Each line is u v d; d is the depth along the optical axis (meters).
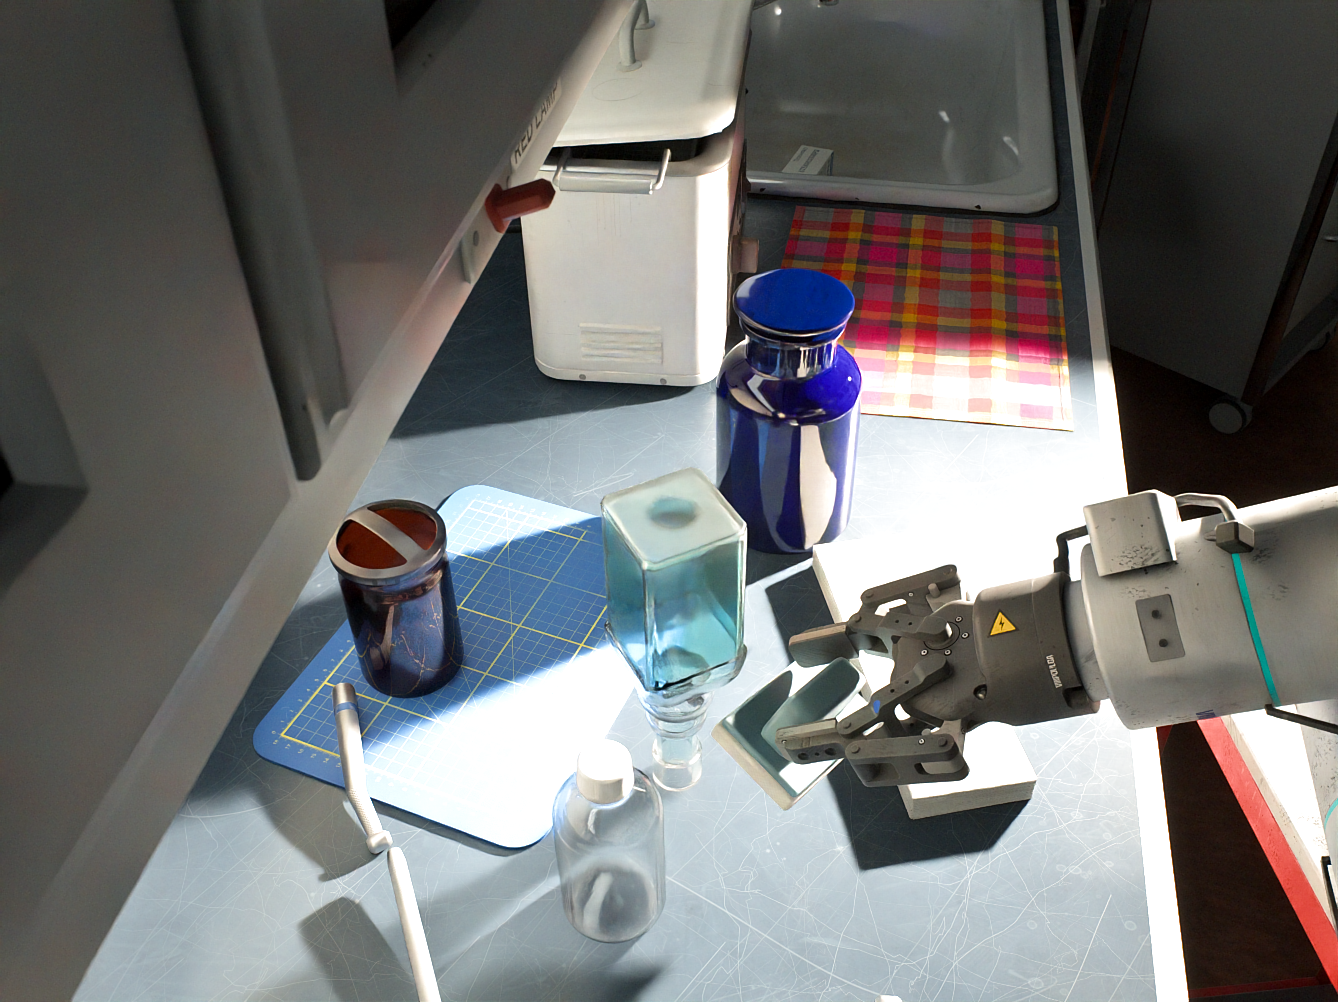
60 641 0.191
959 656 0.698
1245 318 2.344
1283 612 0.595
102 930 0.250
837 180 1.434
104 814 0.216
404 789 0.839
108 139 0.189
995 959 0.747
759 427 0.923
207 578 0.232
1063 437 1.109
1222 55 2.144
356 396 0.301
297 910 0.777
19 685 0.183
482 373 1.193
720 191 1.049
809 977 0.740
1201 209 2.301
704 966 0.746
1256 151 2.183
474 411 1.149
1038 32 1.738
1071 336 1.224
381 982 0.741
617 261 1.079
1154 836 0.808
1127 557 0.627
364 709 0.890
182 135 0.208
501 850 0.807
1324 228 2.221
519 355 1.214
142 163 0.198
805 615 0.955
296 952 0.756
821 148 1.744
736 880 0.788
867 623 0.749
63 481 0.191
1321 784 0.640
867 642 0.758
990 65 1.895
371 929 0.767
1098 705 0.682
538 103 0.422
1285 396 2.584
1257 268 2.282
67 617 0.192
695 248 1.065
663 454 1.100
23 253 0.173
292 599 0.318
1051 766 0.849
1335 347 2.710
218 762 0.861
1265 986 1.501
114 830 0.250
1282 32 2.062
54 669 0.190
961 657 0.697
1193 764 1.909
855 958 0.748
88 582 0.196
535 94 0.401
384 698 0.897
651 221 1.051
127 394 0.201
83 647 0.197
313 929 0.767
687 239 1.059
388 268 0.300
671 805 0.830
